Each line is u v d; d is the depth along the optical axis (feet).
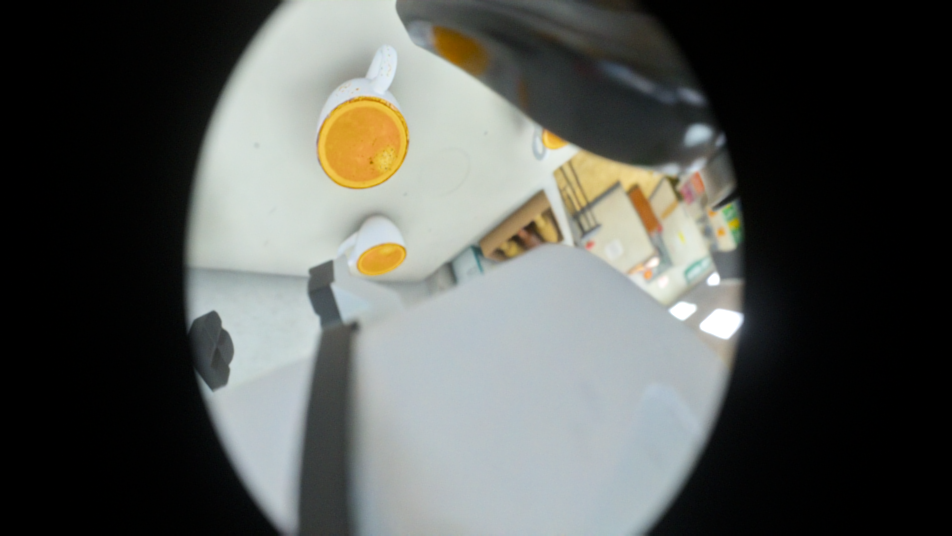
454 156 0.739
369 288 0.176
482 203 1.078
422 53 0.410
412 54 0.403
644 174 10.934
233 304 0.556
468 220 1.160
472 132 0.679
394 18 0.320
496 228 1.693
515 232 1.602
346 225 0.769
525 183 1.084
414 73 0.444
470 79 0.515
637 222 9.289
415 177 0.742
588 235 5.792
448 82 0.500
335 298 0.192
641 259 9.121
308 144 0.449
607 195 10.256
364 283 0.183
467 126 0.650
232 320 0.534
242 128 0.302
